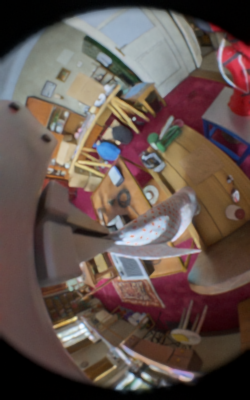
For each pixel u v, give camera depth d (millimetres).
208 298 505
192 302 604
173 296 782
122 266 376
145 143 1275
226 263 110
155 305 895
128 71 893
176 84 826
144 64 510
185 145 420
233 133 286
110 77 1248
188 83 710
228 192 283
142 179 1279
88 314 1454
